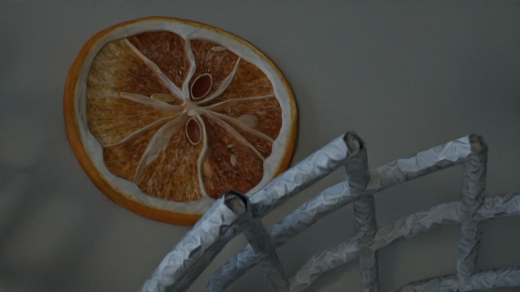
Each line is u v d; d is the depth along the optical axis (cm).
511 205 14.6
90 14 21.1
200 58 21.3
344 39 23.0
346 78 22.5
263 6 22.7
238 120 20.8
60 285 18.1
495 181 22.5
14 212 18.5
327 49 22.7
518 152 23.1
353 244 16.9
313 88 22.0
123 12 21.4
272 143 20.9
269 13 22.6
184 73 21.0
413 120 22.5
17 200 18.6
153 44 21.1
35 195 18.8
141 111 20.3
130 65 20.7
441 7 24.5
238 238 19.8
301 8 23.0
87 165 19.2
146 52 21.0
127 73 20.6
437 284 17.3
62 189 19.0
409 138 22.3
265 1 22.8
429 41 23.8
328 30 23.0
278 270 17.2
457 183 22.1
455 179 22.1
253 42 22.1
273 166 20.5
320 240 20.3
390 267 20.5
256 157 20.6
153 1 21.8
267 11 22.6
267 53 22.1
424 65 23.4
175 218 19.3
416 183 21.7
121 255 18.8
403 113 22.5
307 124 21.5
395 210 21.2
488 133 23.1
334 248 17.2
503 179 22.6
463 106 23.2
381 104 22.4
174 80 20.9
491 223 21.9
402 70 23.1
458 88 23.4
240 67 21.6
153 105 20.4
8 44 20.1
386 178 14.3
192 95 20.8
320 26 22.9
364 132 21.9
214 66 21.4
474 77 23.7
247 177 20.3
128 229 19.1
